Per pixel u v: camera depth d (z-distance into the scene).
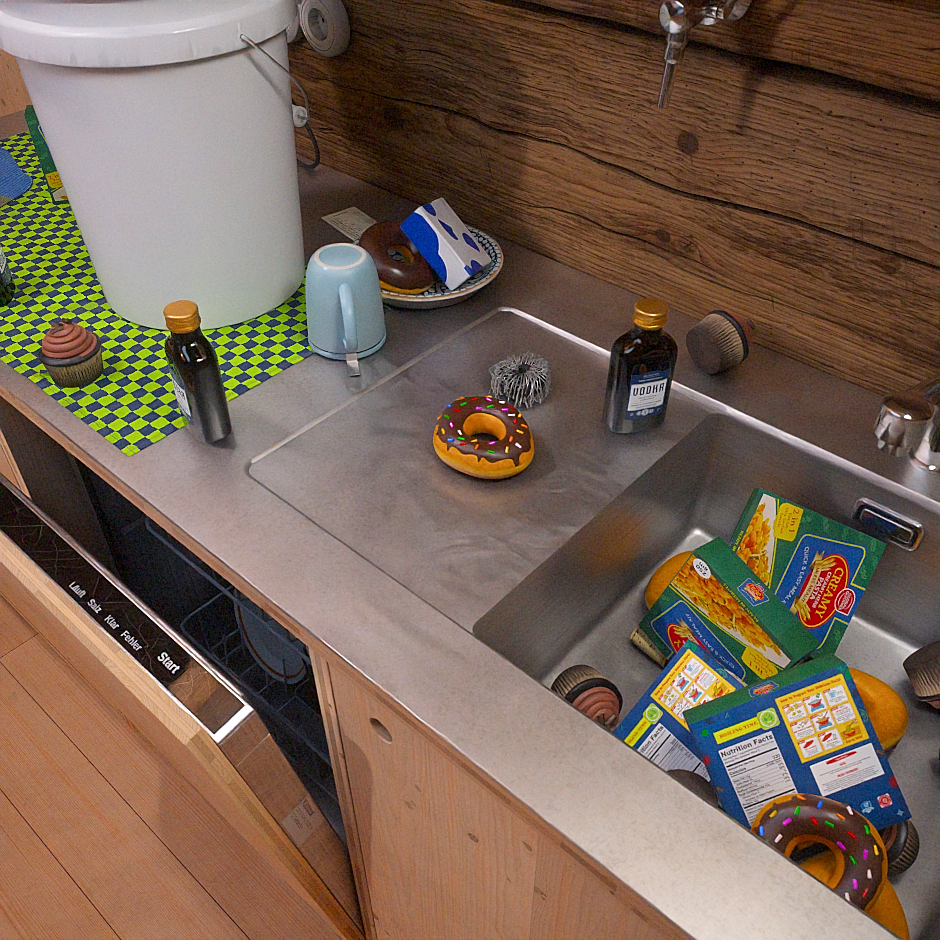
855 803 0.709
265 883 1.509
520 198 1.190
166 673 0.816
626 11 0.957
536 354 1.044
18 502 0.978
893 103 0.827
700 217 1.020
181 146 0.920
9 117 1.572
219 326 1.073
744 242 0.998
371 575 0.790
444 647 0.732
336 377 1.005
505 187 1.197
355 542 0.827
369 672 0.715
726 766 0.715
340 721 0.838
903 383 0.961
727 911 0.578
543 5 1.051
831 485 0.920
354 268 0.971
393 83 1.237
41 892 1.499
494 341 1.063
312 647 0.761
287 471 0.896
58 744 1.702
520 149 1.145
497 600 0.779
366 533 0.835
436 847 0.835
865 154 0.865
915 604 0.923
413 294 1.105
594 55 1.008
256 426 0.942
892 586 0.931
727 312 0.980
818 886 0.590
